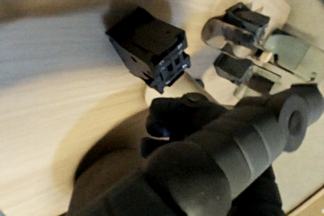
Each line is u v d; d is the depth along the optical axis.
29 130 0.159
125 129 0.269
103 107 0.210
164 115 0.085
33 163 0.184
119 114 0.238
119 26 0.157
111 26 0.157
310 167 0.593
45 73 0.141
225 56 0.341
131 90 0.227
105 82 0.191
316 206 0.582
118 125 0.251
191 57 0.277
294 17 0.518
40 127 0.166
